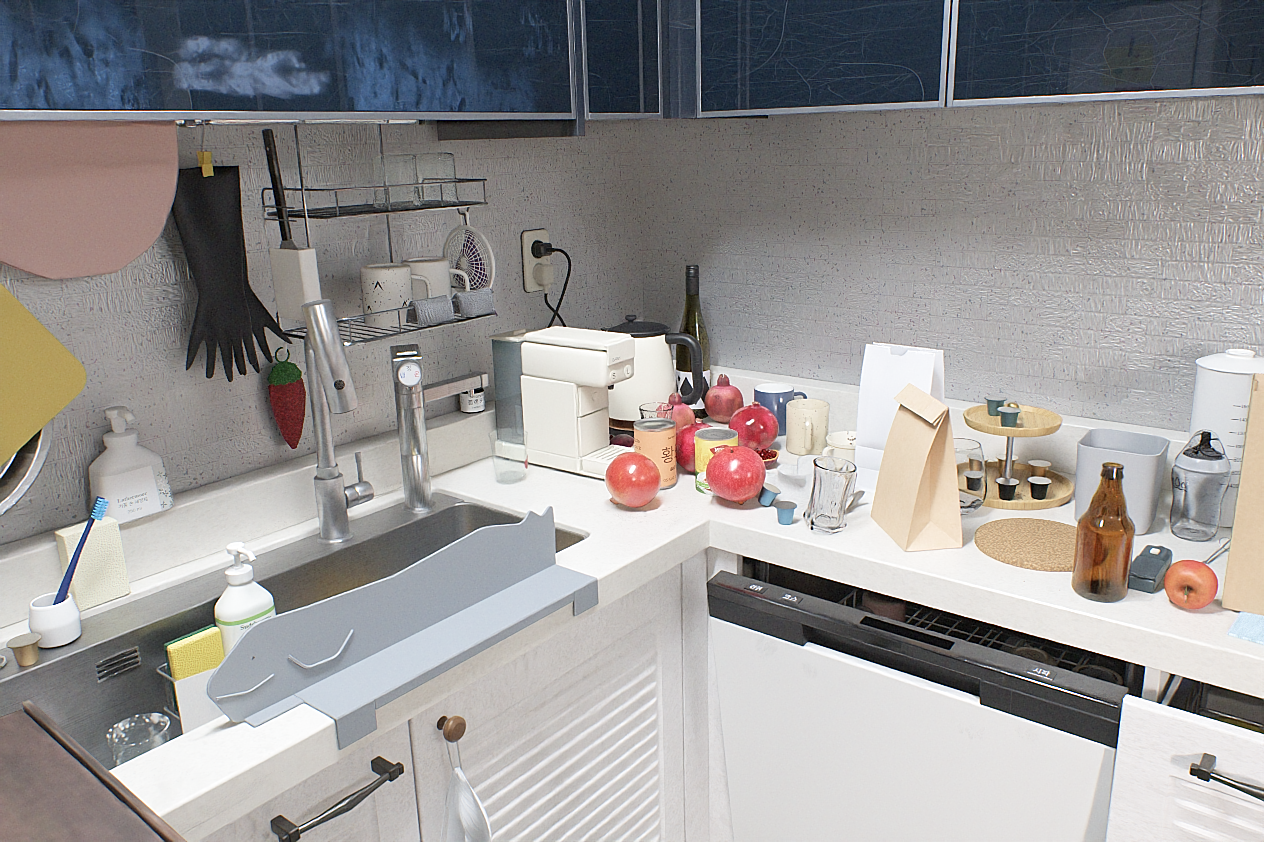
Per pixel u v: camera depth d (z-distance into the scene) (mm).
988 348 1845
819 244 2012
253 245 1539
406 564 1639
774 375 2135
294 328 1617
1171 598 1244
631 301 2299
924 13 1445
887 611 1801
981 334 1847
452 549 1257
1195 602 1225
